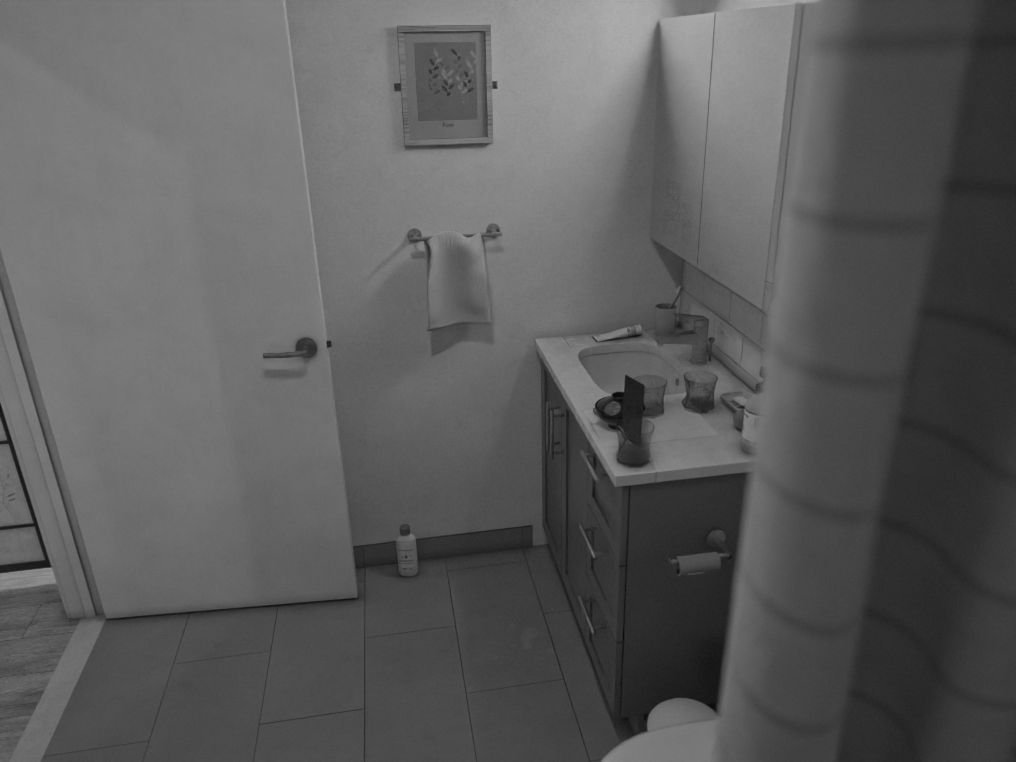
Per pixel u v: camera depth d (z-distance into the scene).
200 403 2.369
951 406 0.687
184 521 2.521
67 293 2.200
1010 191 0.605
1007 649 0.668
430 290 2.412
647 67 2.371
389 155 2.341
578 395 2.191
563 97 2.362
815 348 0.556
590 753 2.098
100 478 2.432
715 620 2.005
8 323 2.244
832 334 0.543
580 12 2.278
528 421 2.771
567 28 2.289
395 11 2.194
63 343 2.255
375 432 2.685
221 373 2.338
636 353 2.586
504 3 2.234
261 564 2.614
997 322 0.631
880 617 0.803
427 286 2.398
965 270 0.650
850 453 0.563
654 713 1.890
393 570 2.859
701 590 1.958
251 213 2.165
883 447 0.562
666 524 1.860
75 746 2.161
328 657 2.456
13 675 2.424
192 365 2.319
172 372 2.322
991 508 0.646
